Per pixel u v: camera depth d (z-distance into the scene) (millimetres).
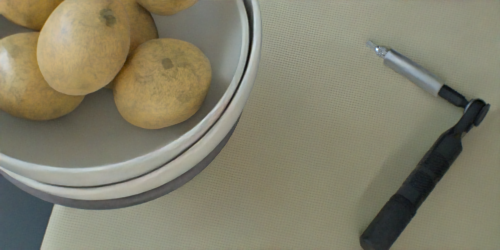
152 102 621
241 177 727
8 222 720
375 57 756
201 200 721
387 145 733
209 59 676
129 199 651
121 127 675
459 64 753
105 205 651
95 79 616
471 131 736
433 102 743
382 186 723
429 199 719
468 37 760
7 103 645
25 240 715
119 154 658
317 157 730
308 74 752
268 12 769
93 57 607
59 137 669
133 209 720
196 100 631
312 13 768
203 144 619
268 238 712
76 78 615
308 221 715
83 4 614
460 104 733
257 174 727
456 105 736
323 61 755
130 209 720
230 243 711
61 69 615
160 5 650
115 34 611
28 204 724
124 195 631
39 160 649
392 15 766
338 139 734
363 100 744
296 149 733
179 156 618
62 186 654
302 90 748
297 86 749
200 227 715
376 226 699
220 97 648
